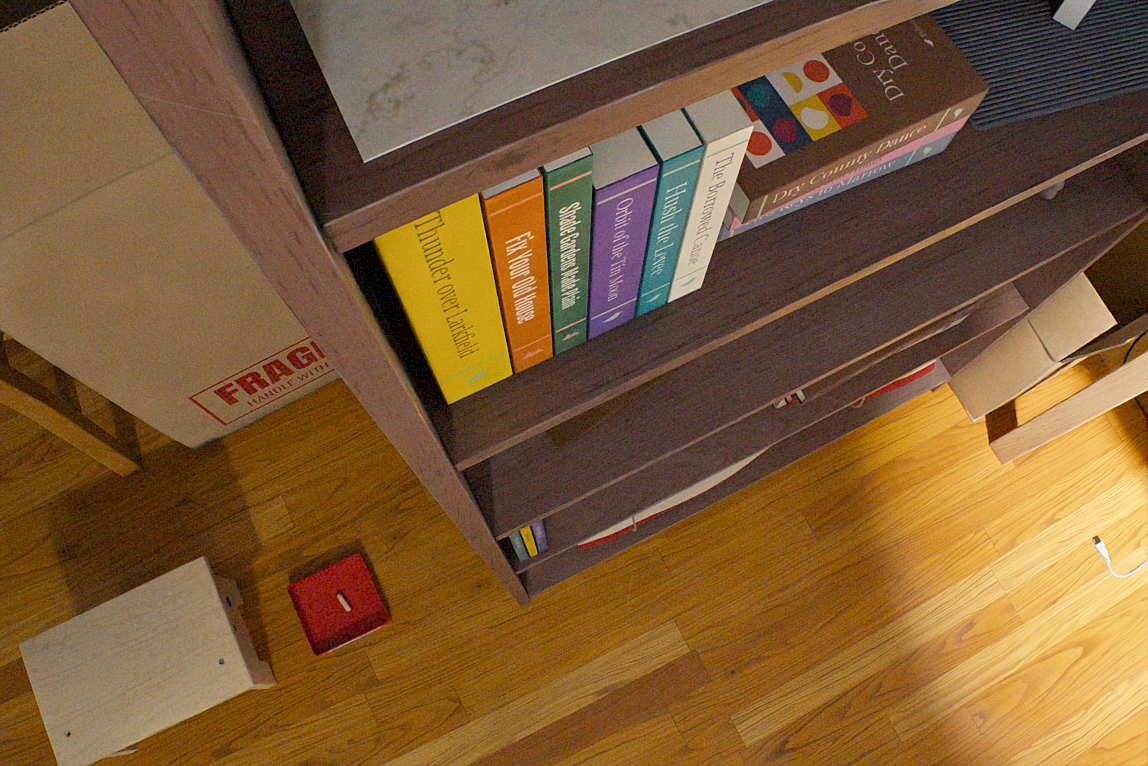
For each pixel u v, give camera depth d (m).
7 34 0.618
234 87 0.168
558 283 0.441
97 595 1.395
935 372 1.471
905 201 0.577
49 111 0.707
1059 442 1.533
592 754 1.353
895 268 0.884
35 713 1.331
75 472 1.456
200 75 0.161
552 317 0.482
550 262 0.416
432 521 1.456
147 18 0.143
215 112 0.171
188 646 1.210
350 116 0.248
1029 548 1.473
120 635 1.210
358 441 1.493
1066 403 1.273
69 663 1.194
